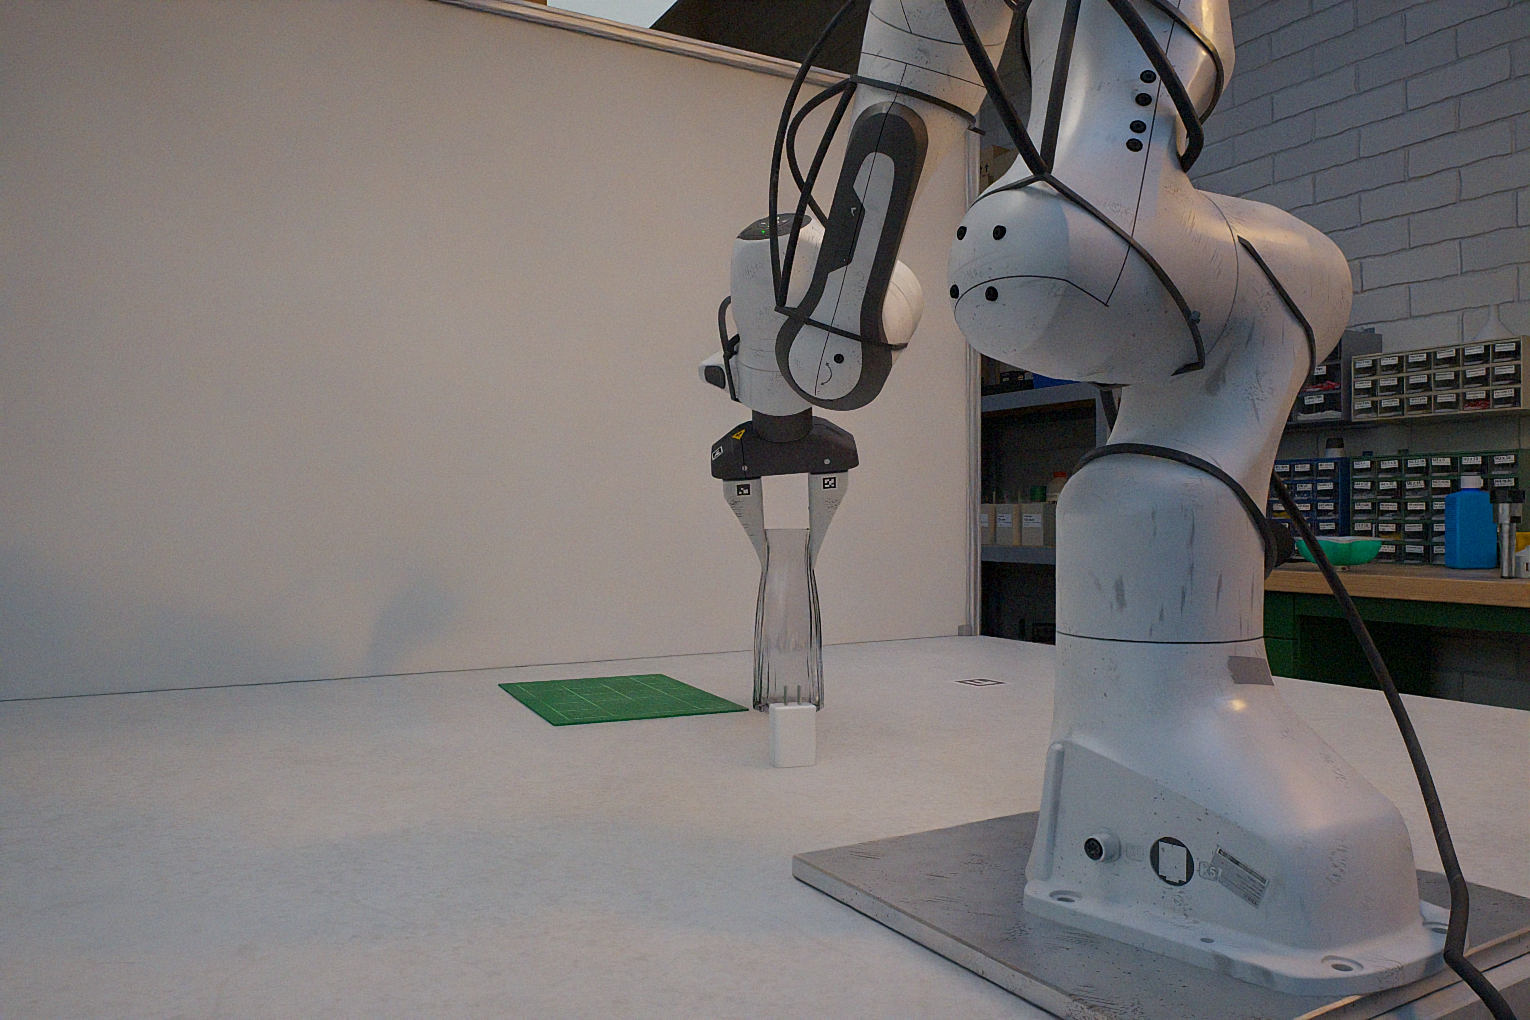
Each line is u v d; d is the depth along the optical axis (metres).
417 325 1.532
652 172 1.708
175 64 1.380
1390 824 0.524
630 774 0.941
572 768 0.963
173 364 1.381
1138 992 0.475
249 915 0.605
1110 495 0.584
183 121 1.385
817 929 0.588
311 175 1.462
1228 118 2.790
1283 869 0.495
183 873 0.674
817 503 1.172
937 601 1.984
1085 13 0.593
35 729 1.121
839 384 0.932
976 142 2.005
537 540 1.617
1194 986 0.481
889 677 1.496
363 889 0.649
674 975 0.529
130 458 1.357
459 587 1.561
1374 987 0.472
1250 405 0.585
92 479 1.337
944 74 0.839
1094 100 0.575
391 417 1.514
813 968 0.537
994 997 0.503
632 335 1.692
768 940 0.573
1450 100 2.297
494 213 1.585
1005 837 0.708
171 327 1.380
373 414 1.503
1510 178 2.194
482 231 1.577
